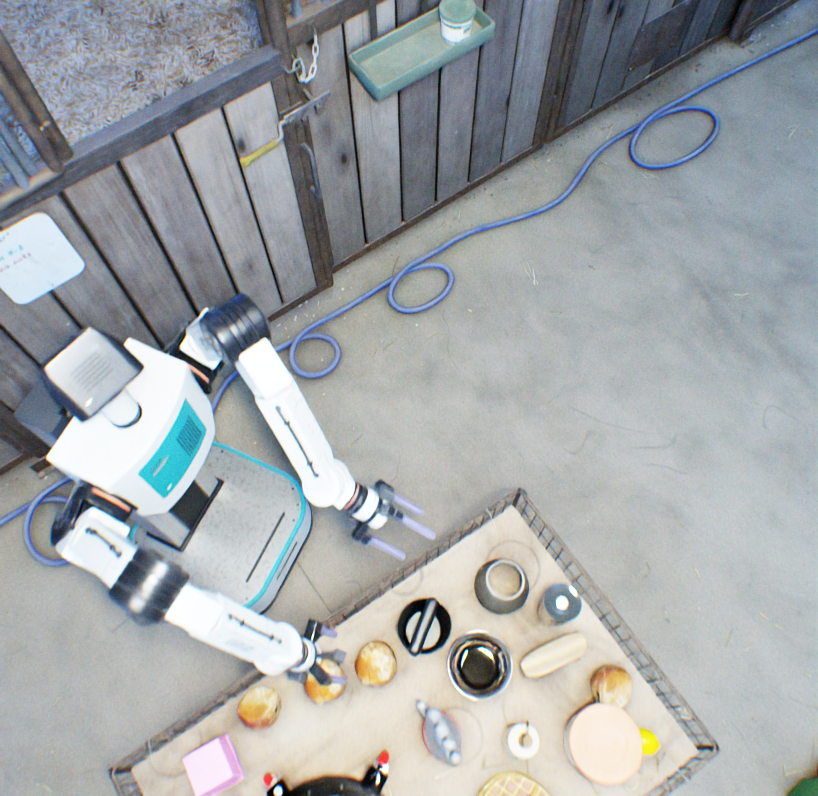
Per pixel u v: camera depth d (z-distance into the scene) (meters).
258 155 2.236
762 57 3.682
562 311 3.164
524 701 1.837
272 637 1.539
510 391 3.023
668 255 3.266
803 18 3.810
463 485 2.872
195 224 2.411
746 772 2.477
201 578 2.488
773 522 2.801
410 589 1.945
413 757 1.791
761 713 2.546
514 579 1.952
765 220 3.331
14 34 3.831
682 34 3.497
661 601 2.694
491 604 1.883
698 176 3.430
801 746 2.505
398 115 2.728
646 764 1.779
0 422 2.567
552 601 1.761
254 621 1.513
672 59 3.623
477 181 3.382
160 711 2.572
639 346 3.095
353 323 3.154
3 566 2.773
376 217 3.122
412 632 1.897
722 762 2.489
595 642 1.888
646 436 2.940
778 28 3.785
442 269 3.241
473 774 1.775
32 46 3.795
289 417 1.503
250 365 1.444
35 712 2.576
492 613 1.919
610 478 2.876
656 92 3.630
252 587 2.475
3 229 1.991
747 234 3.303
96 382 1.377
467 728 1.815
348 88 2.470
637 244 3.290
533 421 2.971
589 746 1.662
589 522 2.810
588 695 1.840
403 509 2.838
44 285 2.211
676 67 3.691
